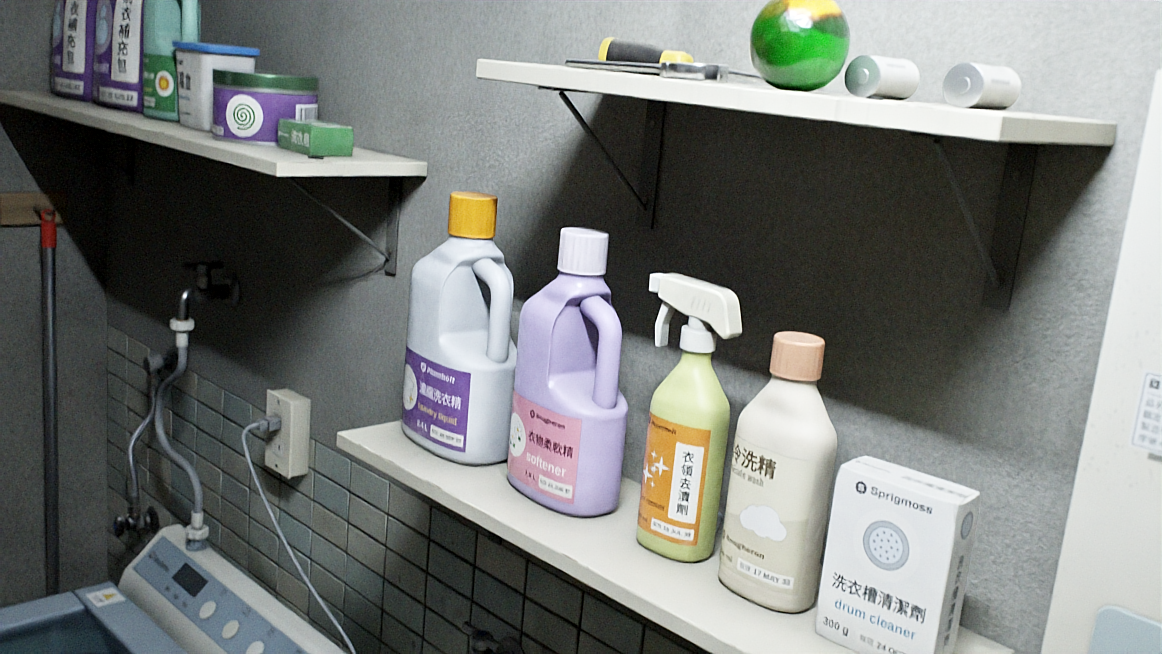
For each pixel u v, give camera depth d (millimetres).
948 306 980
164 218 2078
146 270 2155
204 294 1859
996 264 939
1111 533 733
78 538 2378
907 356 1013
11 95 1960
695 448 1041
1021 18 912
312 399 1760
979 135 746
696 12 1148
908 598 895
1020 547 953
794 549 970
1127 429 719
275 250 1799
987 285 947
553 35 1301
